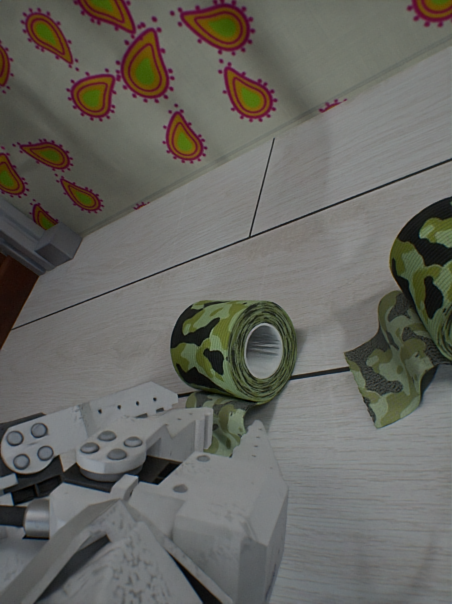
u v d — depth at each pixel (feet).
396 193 1.081
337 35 1.292
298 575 0.753
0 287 3.919
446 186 0.999
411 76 1.289
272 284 1.180
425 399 0.779
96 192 1.961
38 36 1.476
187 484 0.504
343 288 1.025
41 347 1.836
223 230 1.465
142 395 0.857
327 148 1.353
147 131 1.670
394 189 1.092
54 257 2.161
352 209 1.145
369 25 1.256
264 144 1.601
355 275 1.023
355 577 0.700
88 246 2.108
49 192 2.021
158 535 0.390
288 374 0.976
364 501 0.752
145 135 1.685
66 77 1.569
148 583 0.358
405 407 0.789
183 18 1.342
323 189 1.260
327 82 1.399
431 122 1.138
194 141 1.661
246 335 0.904
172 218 1.733
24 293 4.055
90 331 1.653
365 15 1.240
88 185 1.939
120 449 0.534
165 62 1.456
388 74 1.344
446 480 0.694
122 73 1.515
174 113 1.590
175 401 0.891
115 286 1.722
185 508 0.463
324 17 1.264
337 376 0.911
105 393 1.382
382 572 0.681
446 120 1.109
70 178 1.929
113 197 1.963
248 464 0.551
